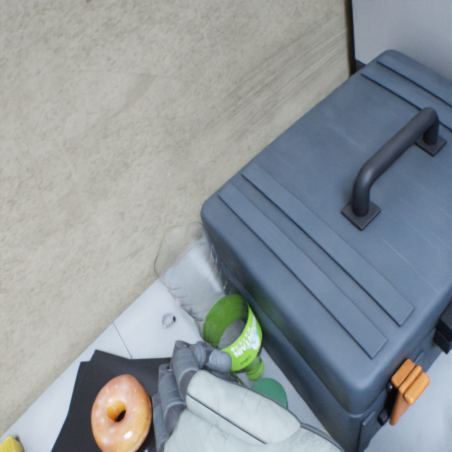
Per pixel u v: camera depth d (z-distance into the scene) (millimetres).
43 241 510
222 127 586
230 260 448
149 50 455
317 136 458
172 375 251
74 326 619
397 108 442
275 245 403
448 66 459
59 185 482
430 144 399
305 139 461
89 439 543
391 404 397
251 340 460
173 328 603
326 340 348
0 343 548
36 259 517
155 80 482
